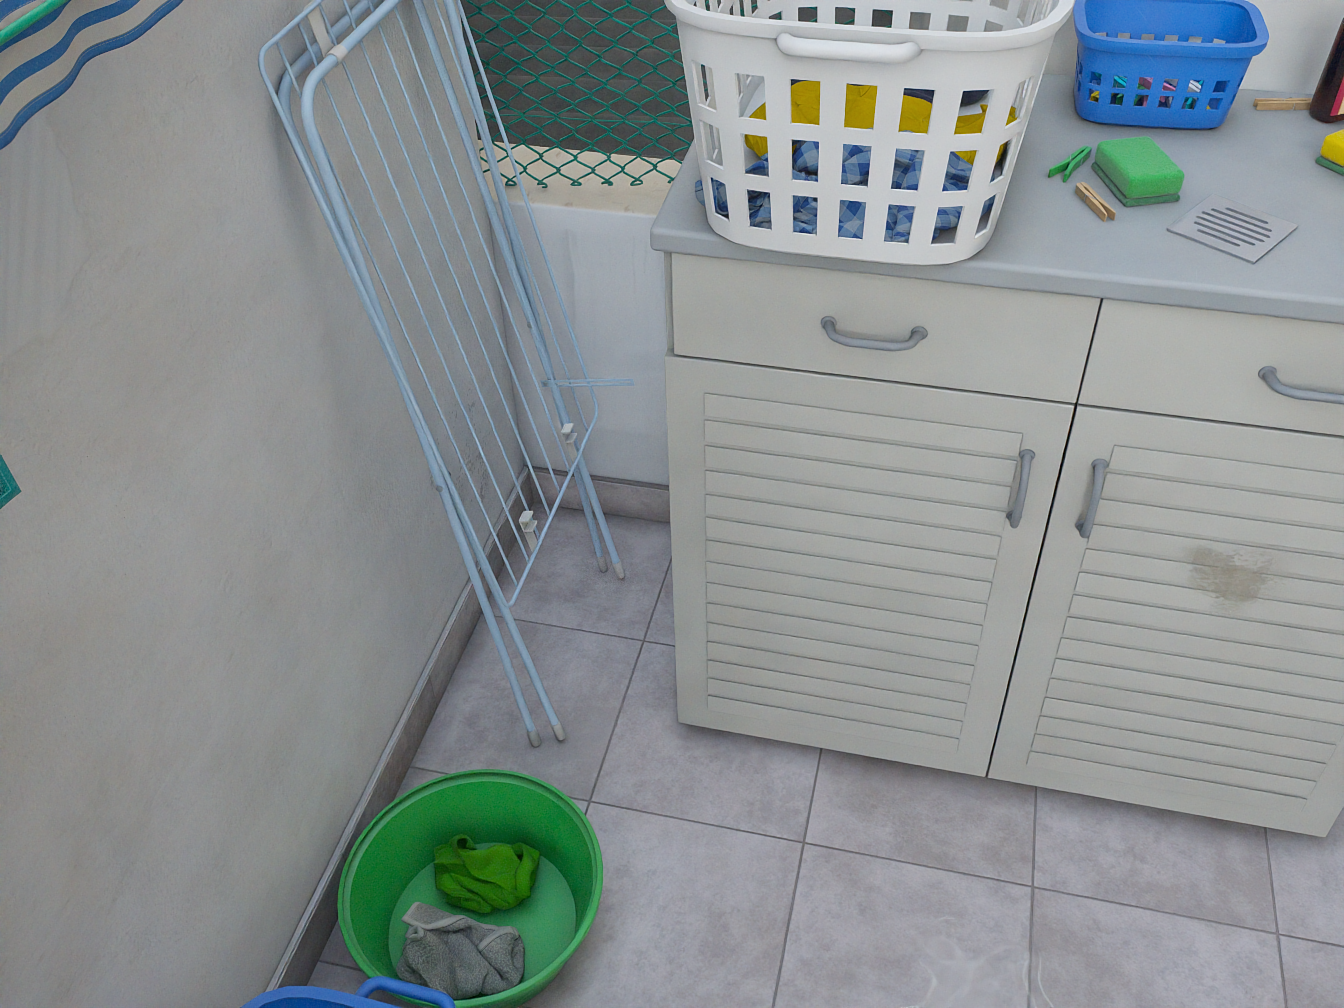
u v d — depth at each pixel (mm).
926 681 1809
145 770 1313
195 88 1232
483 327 2095
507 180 2055
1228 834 1891
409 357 1820
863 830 1911
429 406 1918
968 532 1602
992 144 1222
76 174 1085
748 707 1945
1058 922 1793
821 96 1203
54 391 1096
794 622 1791
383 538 1820
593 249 2053
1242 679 1661
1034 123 1565
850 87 1532
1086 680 1734
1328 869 1844
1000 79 1164
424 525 1965
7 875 1125
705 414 1573
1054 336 1385
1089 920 1794
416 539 1941
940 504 1581
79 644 1178
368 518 1761
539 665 2164
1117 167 1415
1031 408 1456
